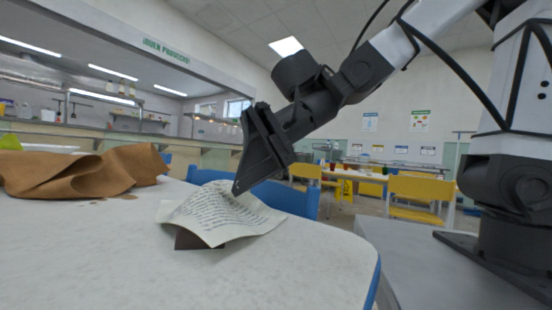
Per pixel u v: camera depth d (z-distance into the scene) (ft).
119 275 0.438
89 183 1.041
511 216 0.765
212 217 0.638
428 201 6.711
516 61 0.761
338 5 8.642
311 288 0.449
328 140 14.907
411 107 12.405
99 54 15.869
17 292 0.368
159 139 9.669
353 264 0.568
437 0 0.809
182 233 0.564
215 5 9.287
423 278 0.699
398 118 12.808
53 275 0.420
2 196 0.887
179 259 0.518
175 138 10.274
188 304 0.374
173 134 29.120
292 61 0.953
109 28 7.718
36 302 0.350
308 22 9.912
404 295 0.600
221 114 23.869
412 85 12.409
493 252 0.796
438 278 0.707
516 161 0.723
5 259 0.458
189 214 0.654
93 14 7.308
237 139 22.014
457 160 11.042
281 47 12.410
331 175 6.538
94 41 13.788
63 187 0.860
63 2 6.673
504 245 0.768
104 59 16.791
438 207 6.447
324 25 10.034
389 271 0.725
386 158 13.029
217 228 0.573
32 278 0.406
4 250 0.492
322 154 15.888
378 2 8.292
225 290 0.420
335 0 8.382
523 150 0.718
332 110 0.943
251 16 9.833
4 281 0.392
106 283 0.410
